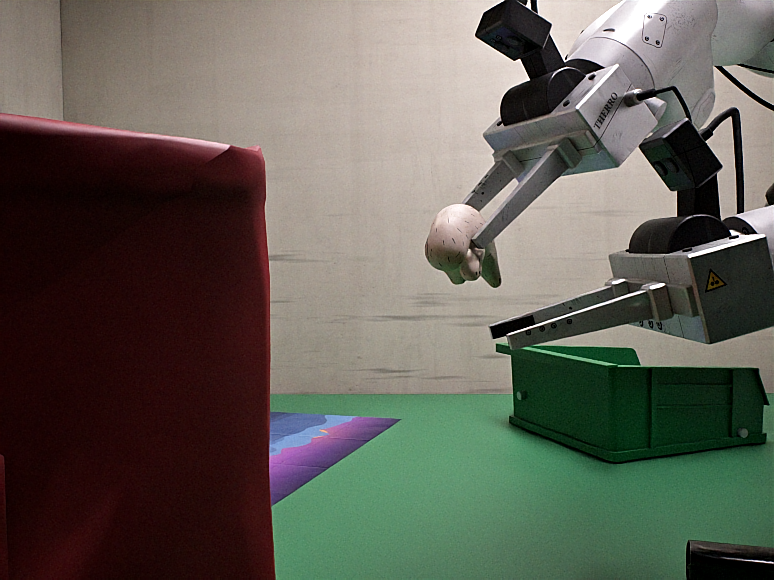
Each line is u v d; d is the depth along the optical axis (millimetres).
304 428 1197
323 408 1355
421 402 1395
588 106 550
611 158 561
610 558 666
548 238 1504
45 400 96
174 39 1541
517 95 615
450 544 706
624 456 968
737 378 1036
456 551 689
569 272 1504
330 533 740
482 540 715
